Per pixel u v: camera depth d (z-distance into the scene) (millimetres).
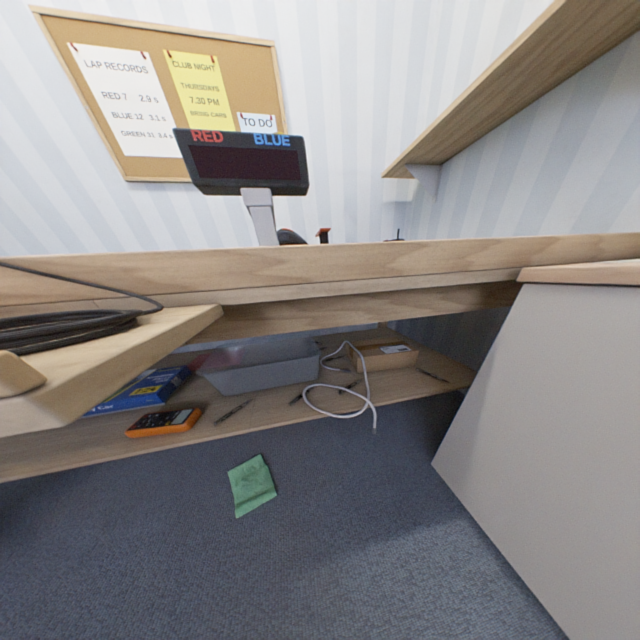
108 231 738
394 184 858
